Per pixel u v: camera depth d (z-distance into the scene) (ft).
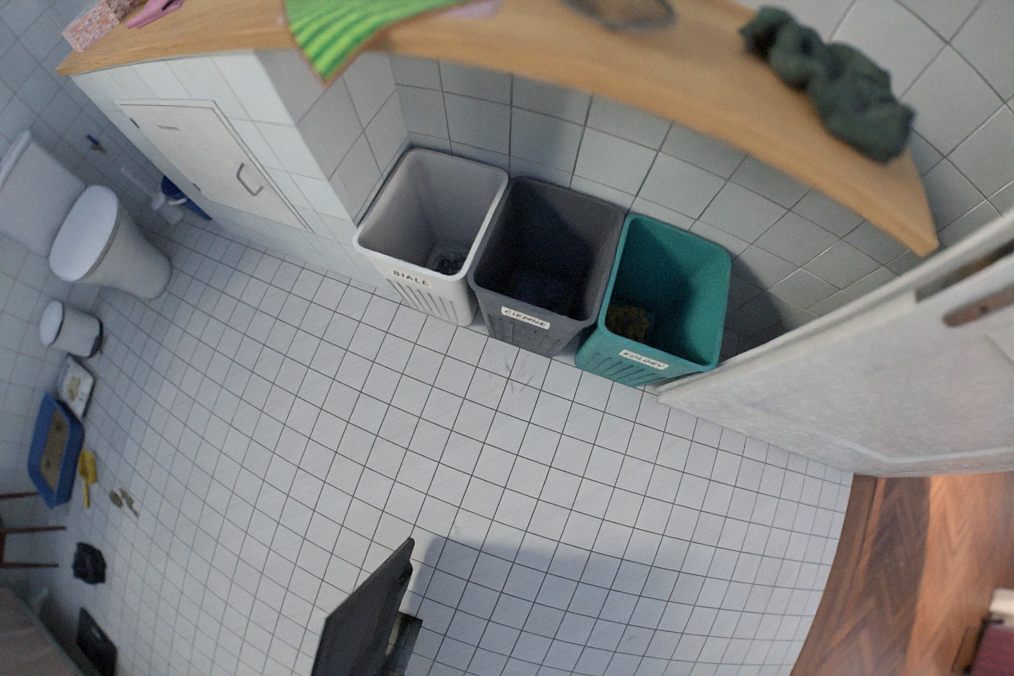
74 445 3.133
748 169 1.949
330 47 0.976
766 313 3.267
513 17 0.952
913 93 0.934
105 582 2.707
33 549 2.604
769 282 2.830
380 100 2.287
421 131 2.792
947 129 0.927
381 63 2.096
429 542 3.231
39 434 3.041
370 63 1.993
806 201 1.913
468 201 3.323
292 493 3.337
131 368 3.700
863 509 3.118
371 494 3.367
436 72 2.168
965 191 1.080
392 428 3.575
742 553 3.110
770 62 0.860
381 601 2.217
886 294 1.059
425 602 3.031
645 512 3.307
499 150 2.726
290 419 3.579
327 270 4.113
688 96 0.845
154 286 3.842
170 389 3.635
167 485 3.263
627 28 0.795
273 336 3.860
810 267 2.410
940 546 2.755
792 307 2.977
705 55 0.921
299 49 0.987
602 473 3.440
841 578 2.859
